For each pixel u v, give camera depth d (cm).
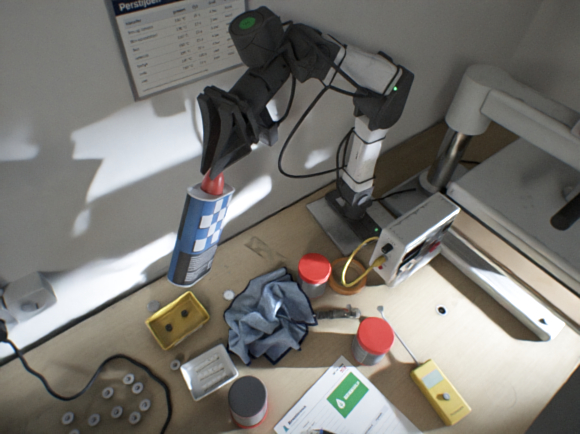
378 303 93.9
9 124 53.5
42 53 50.4
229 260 100.0
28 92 52.4
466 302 95.1
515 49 145.8
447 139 101.0
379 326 80.1
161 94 65.2
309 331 88.7
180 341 84.8
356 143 86.8
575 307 79.3
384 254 75.1
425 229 72.3
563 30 132.8
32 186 61.5
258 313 86.0
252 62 55.0
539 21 137.3
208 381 80.4
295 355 85.0
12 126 53.9
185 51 62.1
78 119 59.1
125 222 79.1
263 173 97.6
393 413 78.2
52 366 81.4
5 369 80.7
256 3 65.1
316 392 80.2
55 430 74.0
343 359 84.8
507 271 84.9
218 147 56.7
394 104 75.2
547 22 135.5
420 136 136.1
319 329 89.1
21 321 79.0
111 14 52.0
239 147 58.7
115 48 55.7
